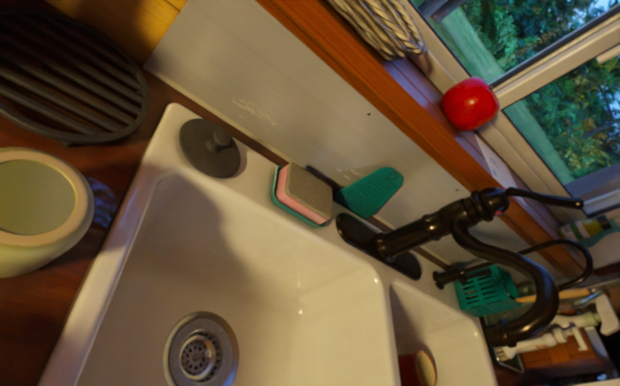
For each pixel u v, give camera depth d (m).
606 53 0.544
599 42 0.560
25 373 0.270
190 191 0.485
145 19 0.455
